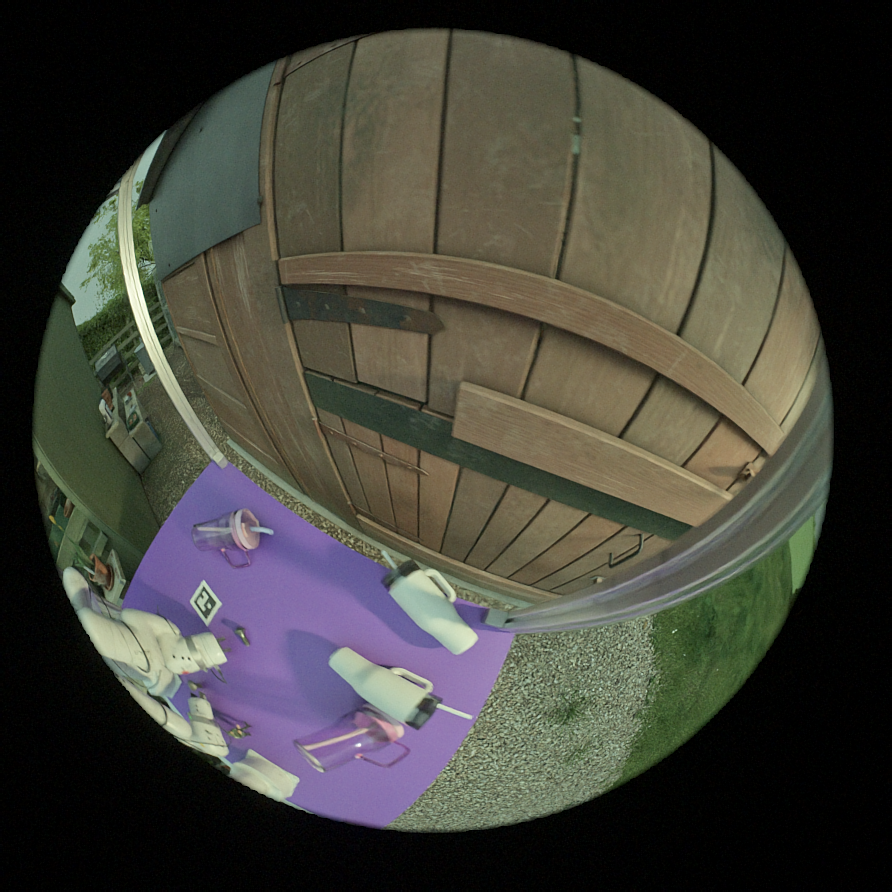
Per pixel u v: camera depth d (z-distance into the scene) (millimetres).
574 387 342
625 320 227
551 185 172
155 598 275
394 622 415
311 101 107
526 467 491
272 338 554
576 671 803
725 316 142
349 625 399
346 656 312
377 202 262
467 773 363
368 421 619
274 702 226
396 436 609
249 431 1301
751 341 124
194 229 364
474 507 682
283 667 299
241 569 435
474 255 278
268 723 174
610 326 242
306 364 582
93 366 1436
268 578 437
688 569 84
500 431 431
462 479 616
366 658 353
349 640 376
